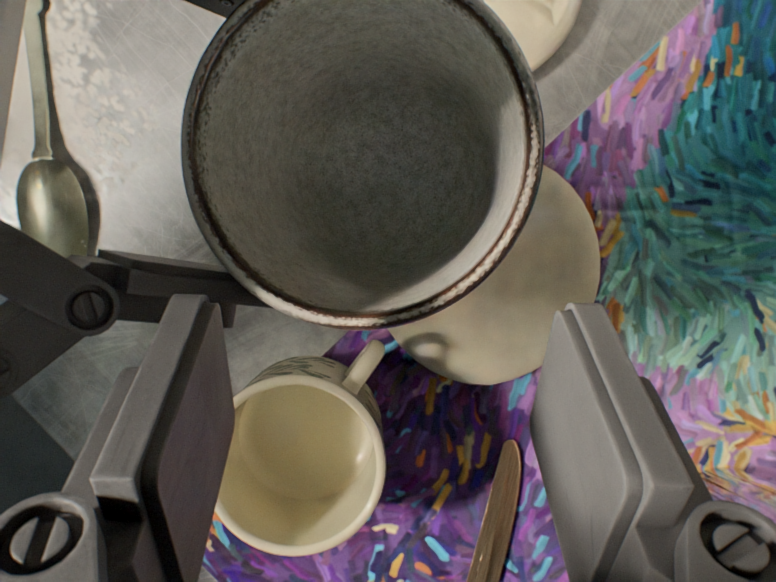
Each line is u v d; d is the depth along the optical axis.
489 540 0.409
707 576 0.067
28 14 0.388
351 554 0.411
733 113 0.407
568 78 0.404
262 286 0.139
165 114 0.398
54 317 0.122
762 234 0.411
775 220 0.410
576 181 0.406
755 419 0.415
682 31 0.404
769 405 0.415
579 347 0.096
